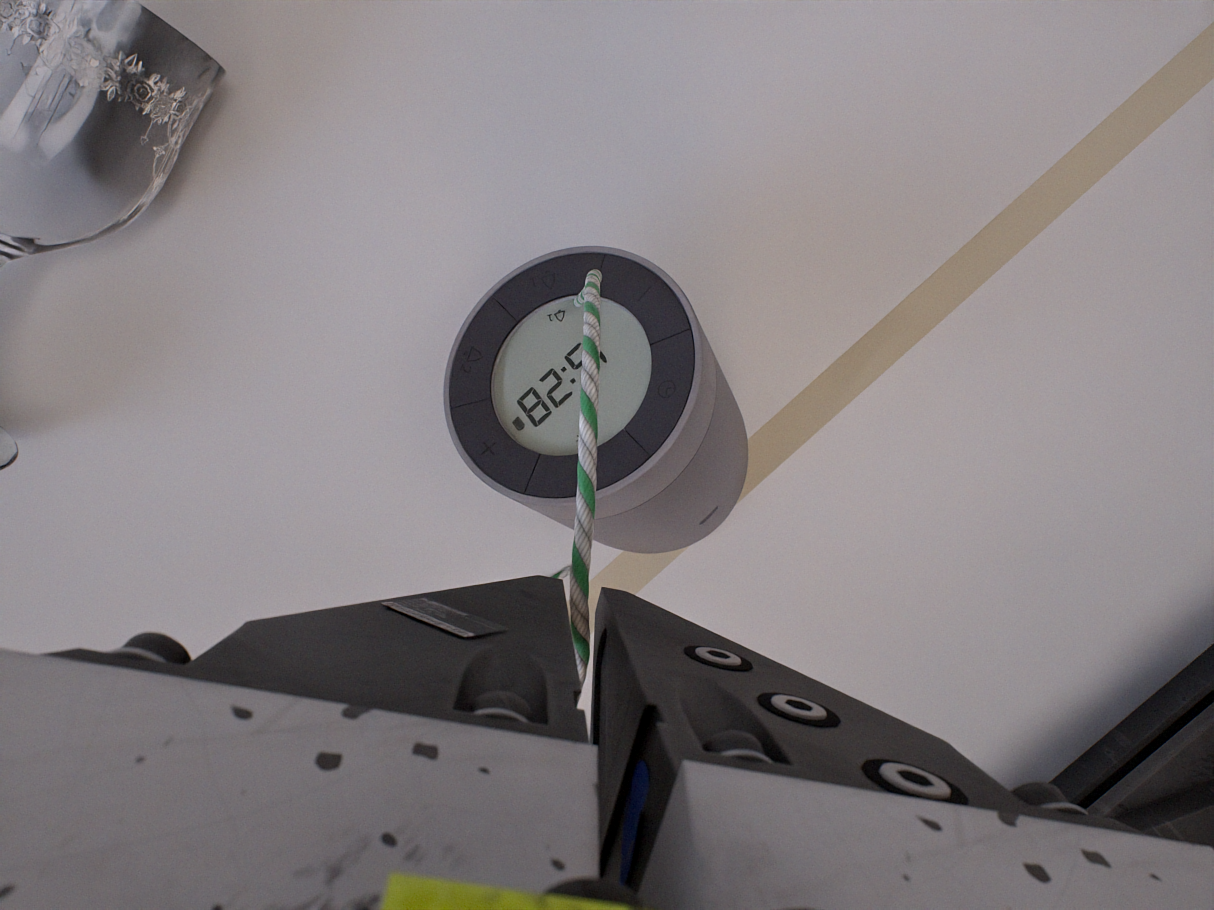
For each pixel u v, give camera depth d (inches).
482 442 8.65
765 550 11.38
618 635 3.68
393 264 10.77
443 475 11.10
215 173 10.56
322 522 11.11
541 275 9.00
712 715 2.95
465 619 3.29
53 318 10.68
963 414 11.27
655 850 2.23
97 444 10.88
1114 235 11.07
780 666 3.62
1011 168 10.92
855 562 11.44
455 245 10.77
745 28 10.60
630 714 3.00
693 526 10.44
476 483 11.12
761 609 11.47
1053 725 11.82
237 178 10.58
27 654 1.97
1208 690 11.17
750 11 10.58
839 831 2.01
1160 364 11.29
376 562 11.19
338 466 11.03
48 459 10.88
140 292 10.69
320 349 10.85
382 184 10.65
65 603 11.10
